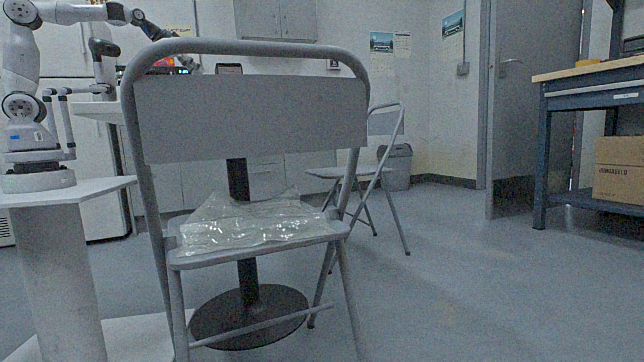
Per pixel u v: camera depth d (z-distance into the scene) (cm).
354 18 324.2
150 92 42.9
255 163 248.5
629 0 194.3
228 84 45.6
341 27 320.6
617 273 132.6
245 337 102.9
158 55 41.7
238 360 94.2
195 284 145.8
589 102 159.1
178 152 44.9
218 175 239.9
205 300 130.7
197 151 45.6
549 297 117.7
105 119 79.0
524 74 207.6
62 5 80.2
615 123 201.7
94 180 97.6
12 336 113.4
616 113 200.7
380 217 239.1
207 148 46.0
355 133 56.2
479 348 93.1
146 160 43.9
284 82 48.5
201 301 130.1
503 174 213.0
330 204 283.1
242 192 109.1
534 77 179.7
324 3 311.3
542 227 190.4
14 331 116.4
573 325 100.9
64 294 83.7
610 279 128.0
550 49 212.8
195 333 107.2
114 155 216.0
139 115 42.9
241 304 116.8
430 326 104.8
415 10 347.5
